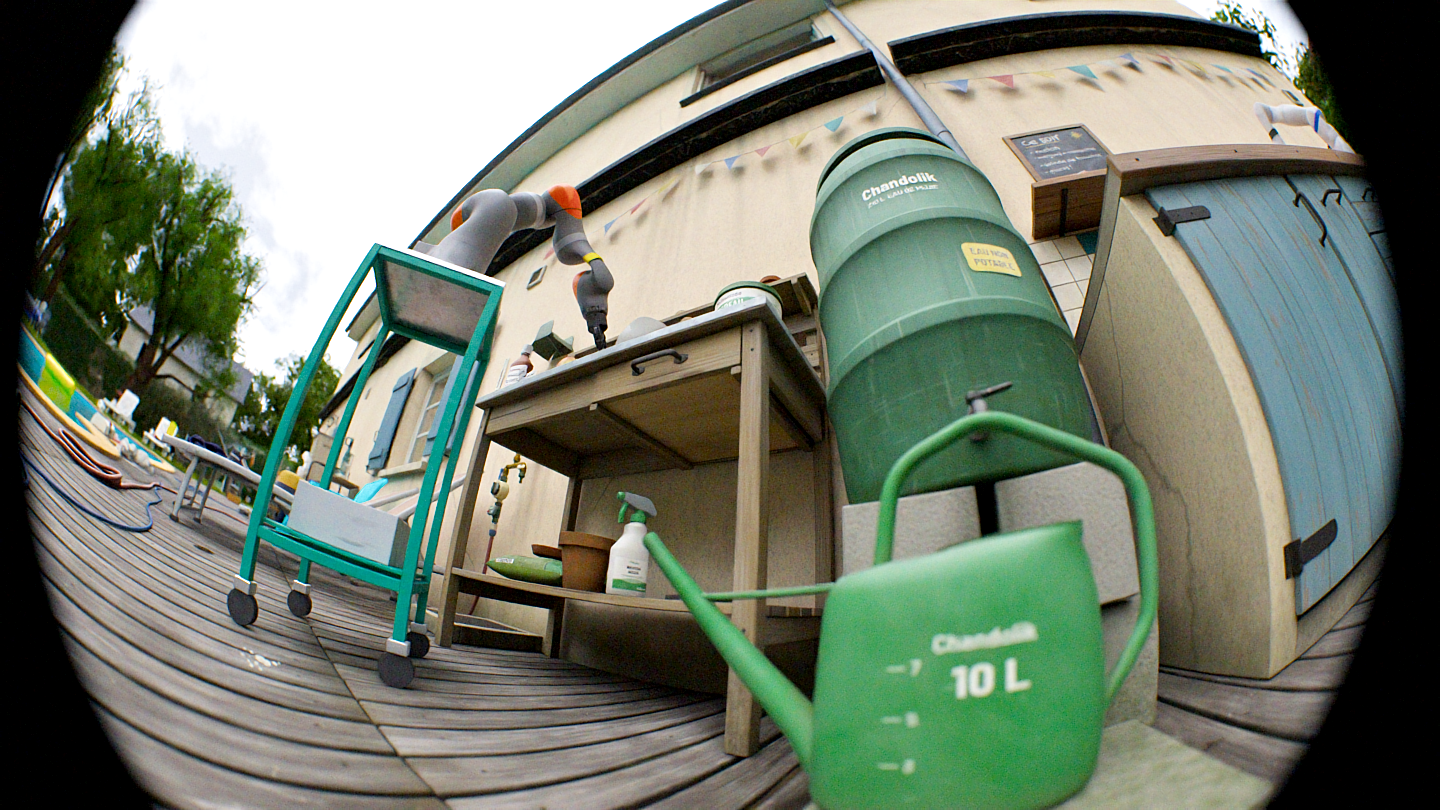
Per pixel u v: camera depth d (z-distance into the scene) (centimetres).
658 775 41.6
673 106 352.0
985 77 155.3
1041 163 122.9
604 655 129.1
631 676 120.4
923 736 23.4
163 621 14.5
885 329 66.5
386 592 194.3
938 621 28.0
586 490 170.1
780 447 124.8
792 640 75.2
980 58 170.0
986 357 54.6
